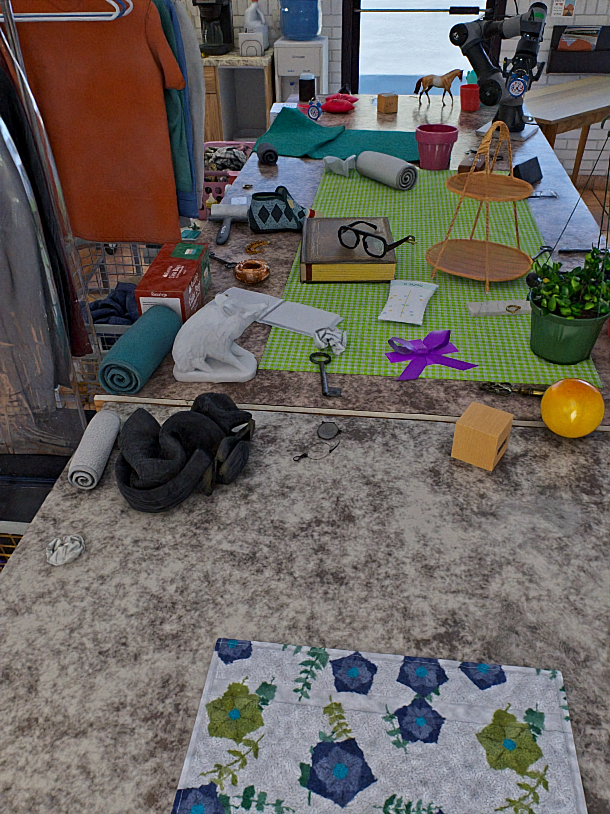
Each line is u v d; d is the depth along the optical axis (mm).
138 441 1011
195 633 836
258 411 1206
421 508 1004
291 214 1857
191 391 1268
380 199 2086
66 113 1889
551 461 1083
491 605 862
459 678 775
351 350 1372
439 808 663
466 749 709
